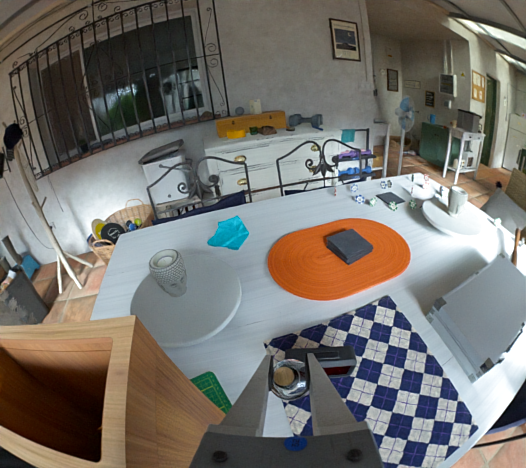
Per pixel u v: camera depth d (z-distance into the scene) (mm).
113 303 588
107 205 2061
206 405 247
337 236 662
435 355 351
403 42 3044
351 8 1472
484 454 332
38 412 157
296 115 1741
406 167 3255
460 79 2267
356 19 1551
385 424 270
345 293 529
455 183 2667
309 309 523
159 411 130
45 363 167
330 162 1747
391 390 321
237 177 1646
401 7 1500
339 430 84
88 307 1563
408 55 3120
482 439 414
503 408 174
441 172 3047
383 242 660
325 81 1914
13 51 811
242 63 1690
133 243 841
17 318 639
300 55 1732
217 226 867
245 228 786
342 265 608
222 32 1489
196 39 1604
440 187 902
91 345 158
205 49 1552
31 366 169
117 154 1840
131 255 777
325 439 69
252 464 59
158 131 1724
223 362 434
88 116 1686
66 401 228
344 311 501
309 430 295
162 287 485
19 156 1122
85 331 140
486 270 415
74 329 141
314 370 151
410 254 607
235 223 796
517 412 152
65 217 1970
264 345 455
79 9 920
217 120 1619
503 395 197
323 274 592
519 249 500
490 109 2668
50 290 1747
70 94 1494
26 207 1739
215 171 1541
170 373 180
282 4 1407
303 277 593
